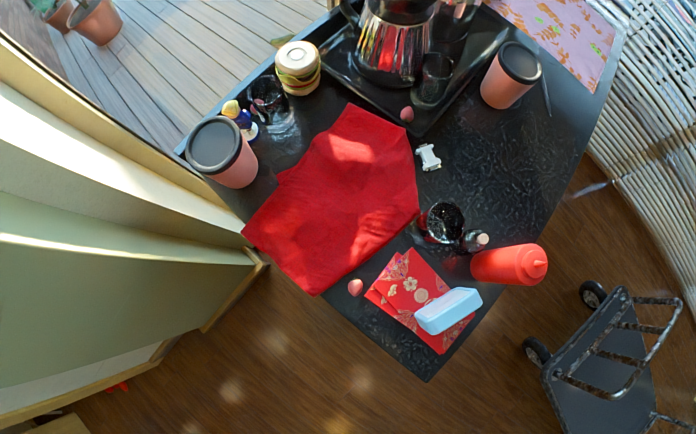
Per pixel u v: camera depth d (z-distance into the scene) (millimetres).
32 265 240
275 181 530
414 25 409
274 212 519
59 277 300
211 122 415
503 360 1289
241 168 446
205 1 1689
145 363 1111
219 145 409
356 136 539
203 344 1301
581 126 557
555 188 530
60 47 1698
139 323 629
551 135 551
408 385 1275
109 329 508
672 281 1333
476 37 581
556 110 563
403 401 1259
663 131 903
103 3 1339
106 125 502
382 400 1261
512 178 533
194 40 1618
